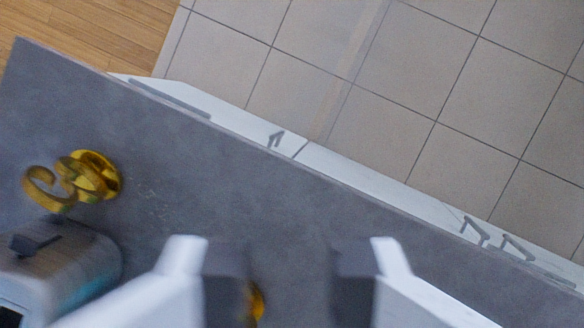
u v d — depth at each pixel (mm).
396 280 88
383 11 1537
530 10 1490
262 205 719
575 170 1535
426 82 1550
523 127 1536
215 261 94
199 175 724
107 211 747
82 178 728
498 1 1496
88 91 726
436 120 1562
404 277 89
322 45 1570
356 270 92
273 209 718
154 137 724
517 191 1562
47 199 586
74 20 1648
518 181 1558
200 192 727
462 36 1521
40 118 740
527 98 1523
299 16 1566
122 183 734
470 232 1125
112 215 747
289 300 734
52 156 745
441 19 1521
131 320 76
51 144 743
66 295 598
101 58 1655
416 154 1582
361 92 1576
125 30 1633
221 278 90
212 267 92
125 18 1628
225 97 1626
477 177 1570
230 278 90
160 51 1629
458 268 700
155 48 1630
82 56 1661
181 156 723
